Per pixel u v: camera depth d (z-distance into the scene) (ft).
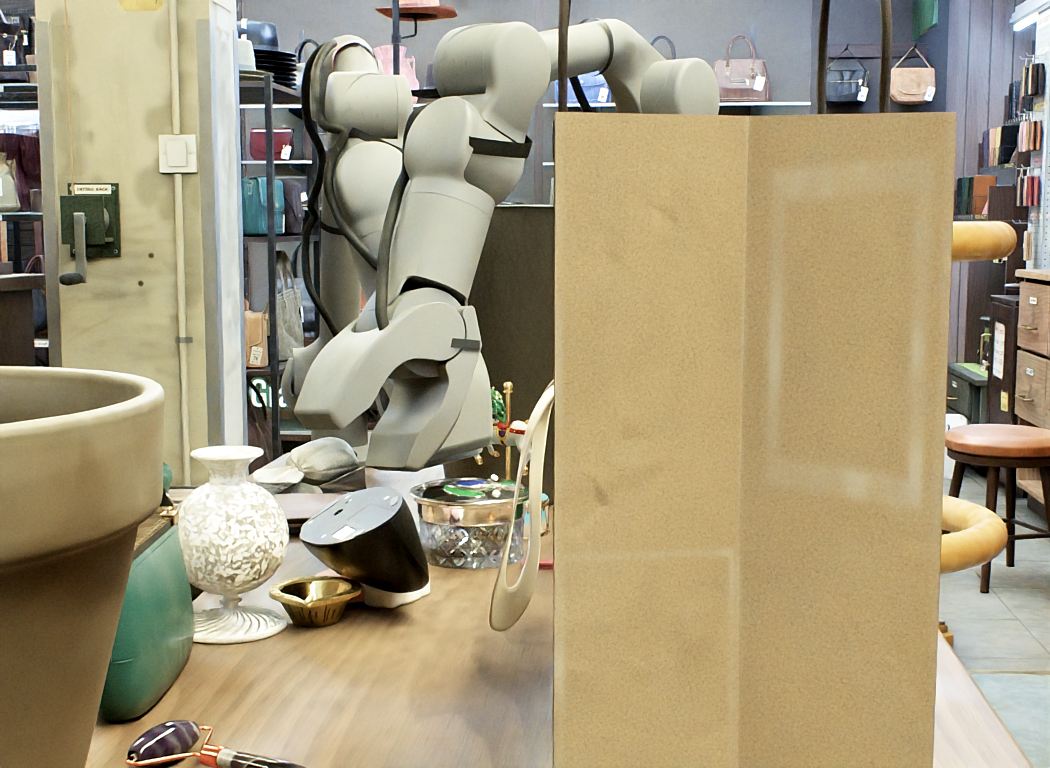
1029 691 10.129
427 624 3.168
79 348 10.536
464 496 3.649
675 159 1.290
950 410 20.184
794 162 1.296
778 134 1.296
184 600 2.834
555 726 1.328
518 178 3.444
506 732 2.494
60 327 10.522
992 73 20.472
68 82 10.160
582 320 1.287
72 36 10.252
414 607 3.309
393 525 3.083
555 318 1.281
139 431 1.649
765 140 1.300
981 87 20.510
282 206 15.512
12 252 22.891
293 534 4.089
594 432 1.303
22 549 1.481
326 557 3.178
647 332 1.303
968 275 20.562
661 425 1.321
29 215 14.955
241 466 3.056
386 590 3.191
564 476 1.301
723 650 1.359
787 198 1.302
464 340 3.268
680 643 1.346
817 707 1.338
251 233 14.934
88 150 10.345
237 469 3.055
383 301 3.213
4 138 15.938
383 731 2.498
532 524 2.884
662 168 1.288
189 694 2.694
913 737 1.325
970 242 9.011
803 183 1.297
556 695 1.325
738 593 1.362
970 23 20.416
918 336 1.285
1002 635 11.519
